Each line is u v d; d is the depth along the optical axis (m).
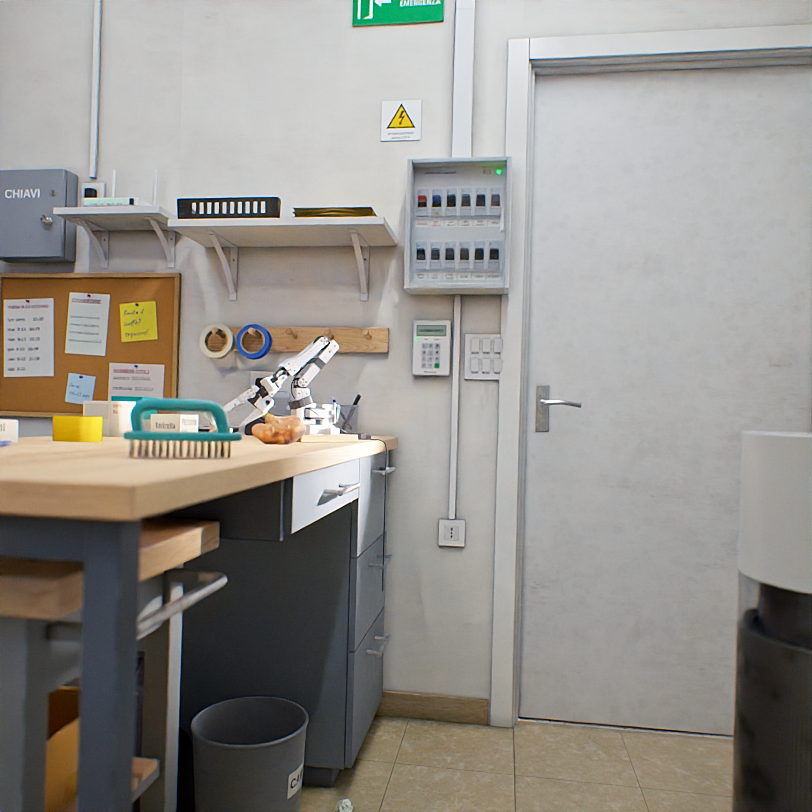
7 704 0.800
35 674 0.814
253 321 2.331
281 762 1.434
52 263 2.438
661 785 1.865
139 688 1.501
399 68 2.267
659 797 1.805
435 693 2.232
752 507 0.911
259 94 2.335
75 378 2.409
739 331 2.165
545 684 2.239
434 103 2.250
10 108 2.467
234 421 2.337
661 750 2.064
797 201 2.144
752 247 2.161
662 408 2.196
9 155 2.466
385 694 2.245
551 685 2.237
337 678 1.788
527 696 2.247
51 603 0.768
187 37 2.374
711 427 2.174
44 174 2.356
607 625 2.213
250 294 2.333
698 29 2.135
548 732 2.162
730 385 2.167
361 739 1.903
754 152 2.163
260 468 0.989
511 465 2.192
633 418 2.208
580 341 2.234
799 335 2.140
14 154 2.463
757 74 2.164
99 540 0.690
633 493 2.206
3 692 0.800
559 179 2.248
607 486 2.217
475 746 2.057
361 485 1.813
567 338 2.239
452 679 2.224
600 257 2.227
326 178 2.299
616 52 2.158
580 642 2.225
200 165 2.363
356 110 2.287
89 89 2.424
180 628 1.180
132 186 2.398
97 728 0.689
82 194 2.412
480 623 2.213
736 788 0.937
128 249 2.397
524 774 1.903
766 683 0.876
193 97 2.369
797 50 2.094
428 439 2.243
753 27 2.101
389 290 2.265
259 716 1.634
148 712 1.147
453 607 2.226
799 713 0.839
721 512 2.167
